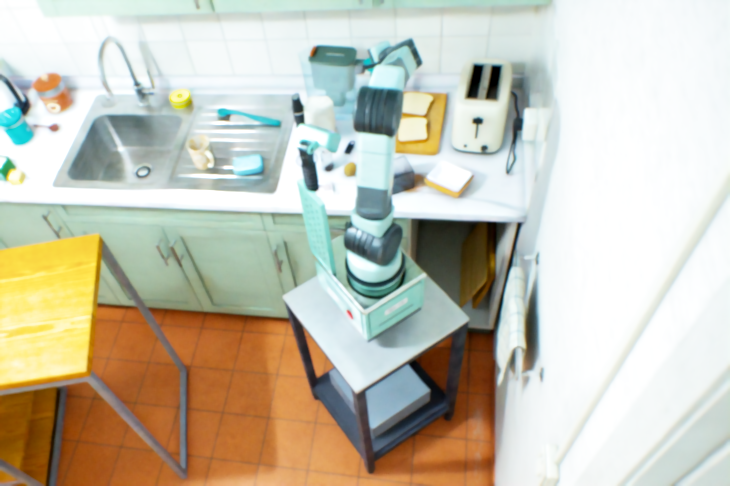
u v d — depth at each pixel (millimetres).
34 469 2606
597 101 1133
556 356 1347
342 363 1873
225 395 2745
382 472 2467
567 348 1244
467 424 2527
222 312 2836
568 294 1268
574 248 1241
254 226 2259
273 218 2215
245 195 2141
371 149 1400
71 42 2430
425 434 2528
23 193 2298
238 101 2414
